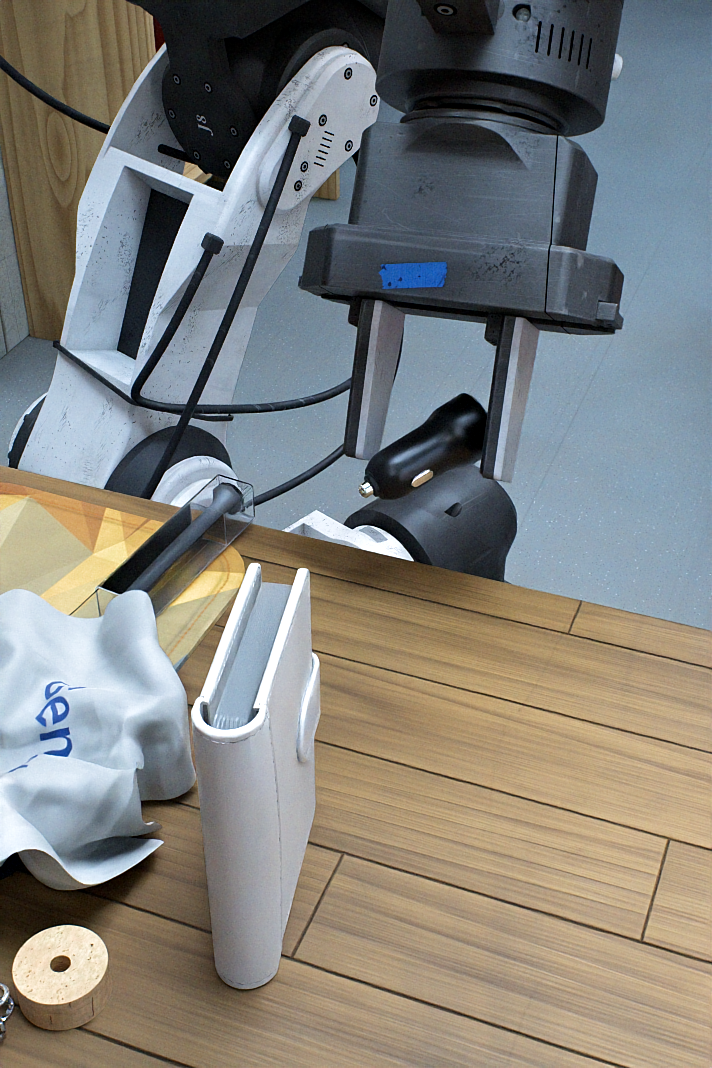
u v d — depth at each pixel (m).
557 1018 0.422
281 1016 0.422
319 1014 0.423
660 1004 0.425
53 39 2.235
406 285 0.522
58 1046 0.415
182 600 0.574
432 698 0.532
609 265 0.513
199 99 1.099
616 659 0.549
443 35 0.503
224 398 1.190
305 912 0.453
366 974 0.434
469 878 0.464
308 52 1.074
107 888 0.461
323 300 2.716
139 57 2.198
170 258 1.089
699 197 3.096
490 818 0.484
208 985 0.431
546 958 0.439
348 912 0.453
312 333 2.612
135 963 0.437
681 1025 0.420
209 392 1.173
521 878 0.464
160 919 0.451
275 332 2.616
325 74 1.069
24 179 2.409
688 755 0.508
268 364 2.522
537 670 0.544
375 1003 0.426
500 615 0.570
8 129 2.363
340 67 1.073
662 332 2.612
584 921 0.450
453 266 0.517
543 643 0.556
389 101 0.558
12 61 2.285
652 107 3.533
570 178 0.510
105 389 1.135
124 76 2.226
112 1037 0.417
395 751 0.510
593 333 0.546
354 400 0.544
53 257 2.481
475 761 0.506
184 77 1.096
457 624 0.566
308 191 1.104
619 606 1.983
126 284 1.182
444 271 0.518
